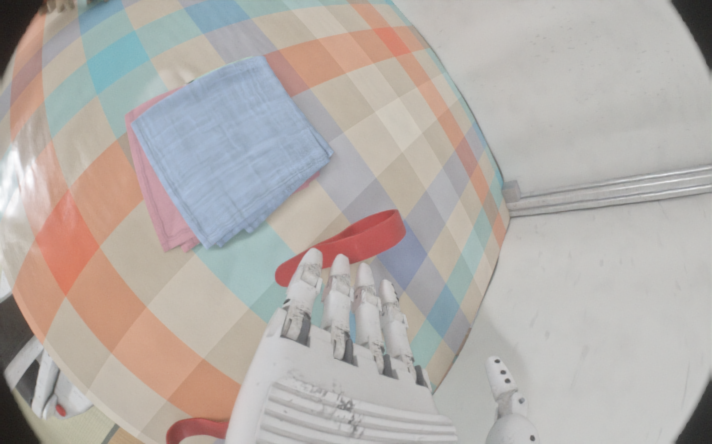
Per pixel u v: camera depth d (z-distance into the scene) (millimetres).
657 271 133
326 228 213
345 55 243
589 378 146
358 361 76
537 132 352
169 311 130
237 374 152
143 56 112
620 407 78
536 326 265
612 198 267
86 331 79
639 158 199
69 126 73
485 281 385
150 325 118
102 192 102
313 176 206
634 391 75
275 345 64
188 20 133
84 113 83
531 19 207
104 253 102
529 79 296
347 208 228
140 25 100
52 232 67
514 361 253
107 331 93
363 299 126
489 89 365
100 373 77
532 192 435
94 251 96
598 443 66
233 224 157
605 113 218
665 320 84
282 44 196
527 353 247
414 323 269
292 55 203
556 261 317
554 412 149
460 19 292
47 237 63
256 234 176
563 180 370
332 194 219
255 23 177
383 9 304
